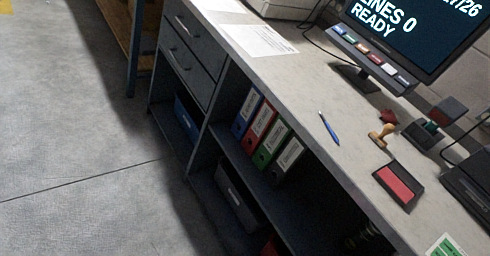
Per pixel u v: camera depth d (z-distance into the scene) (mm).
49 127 1510
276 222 1010
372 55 1006
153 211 1395
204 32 1103
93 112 1691
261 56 959
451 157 955
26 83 1660
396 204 668
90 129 1598
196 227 1419
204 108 1218
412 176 767
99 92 1823
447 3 837
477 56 971
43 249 1117
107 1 2290
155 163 1599
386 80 949
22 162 1327
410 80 945
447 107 776
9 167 1289
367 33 1048
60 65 1866
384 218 620
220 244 1402
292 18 1321
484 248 673
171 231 1358
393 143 873
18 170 1295
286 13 1271
